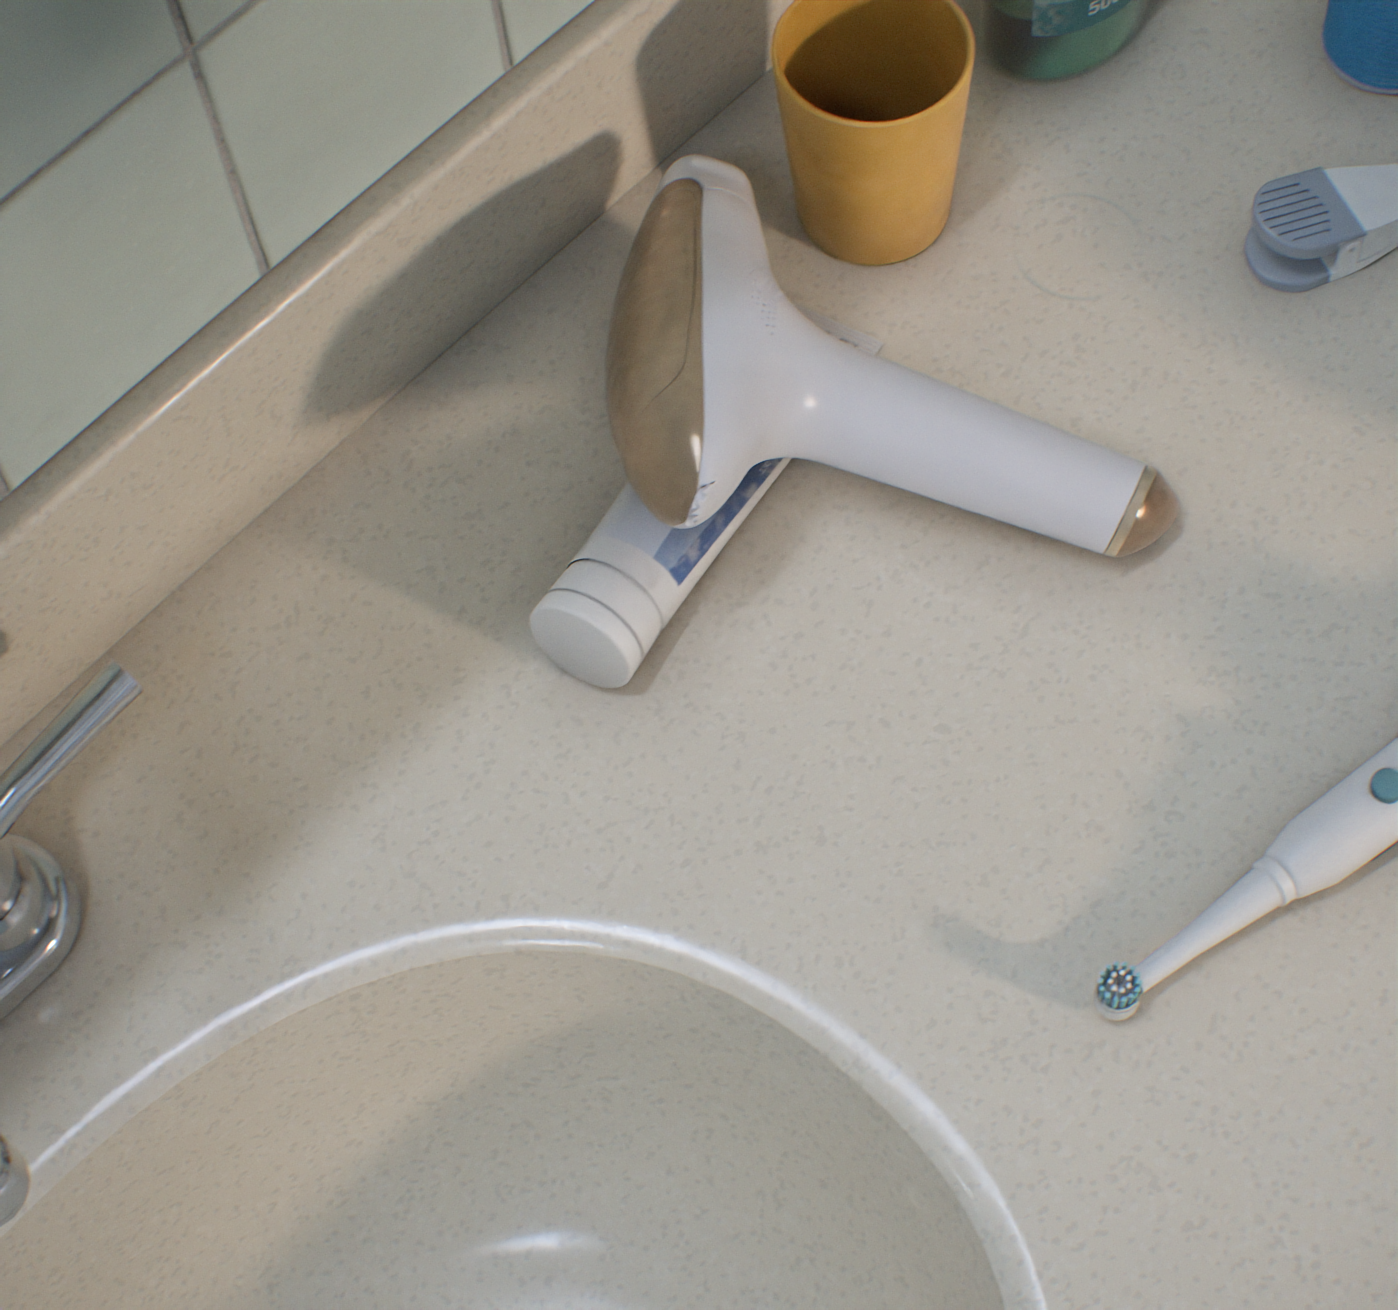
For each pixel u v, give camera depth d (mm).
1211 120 941
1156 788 820
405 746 843
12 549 787
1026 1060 781
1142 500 831
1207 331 898
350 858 826
